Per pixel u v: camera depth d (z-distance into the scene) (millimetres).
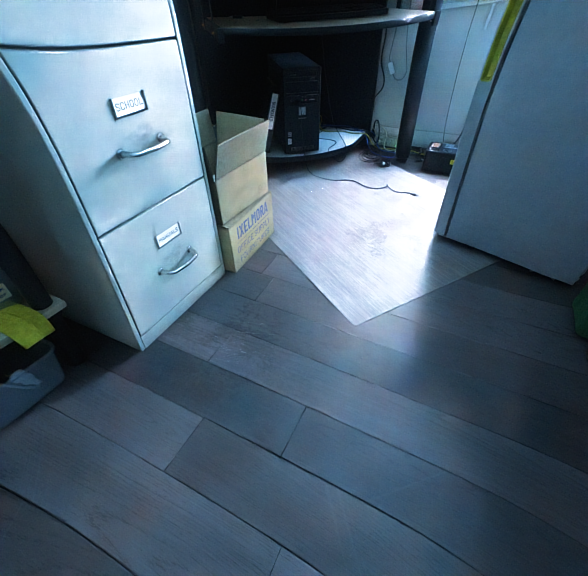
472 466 739
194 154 943
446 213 1313
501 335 1002
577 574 642
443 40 1815
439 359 941
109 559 644
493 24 1721
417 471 731
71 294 960
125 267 843
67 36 626
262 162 1215
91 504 703
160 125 822
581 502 708
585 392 871
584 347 971
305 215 1531
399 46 1903
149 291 934
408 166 1909
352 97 2005
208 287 1165
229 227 1124
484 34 1747
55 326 855
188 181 950
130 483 725
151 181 842
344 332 1016
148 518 680
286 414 827
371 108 1993
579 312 1025
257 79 2005
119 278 837
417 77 1689
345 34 1853
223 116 1232
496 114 1067
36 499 719
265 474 730
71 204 702
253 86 1989
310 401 851
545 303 1097
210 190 1063
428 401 849
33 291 788
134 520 679
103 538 664
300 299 1125
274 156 1787
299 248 1340
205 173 1001
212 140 1271
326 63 1967
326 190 1711
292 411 832
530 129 1028
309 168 1914
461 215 1276
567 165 1008
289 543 645
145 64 752
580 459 760
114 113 715
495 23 1717
